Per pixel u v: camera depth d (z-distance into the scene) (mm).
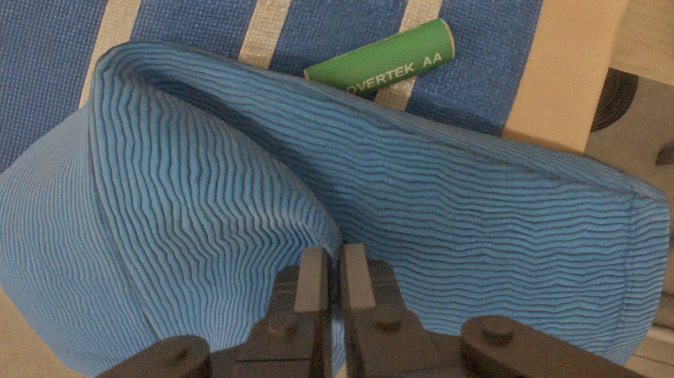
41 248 129
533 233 135
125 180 107
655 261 146
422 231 131
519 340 73
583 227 137
